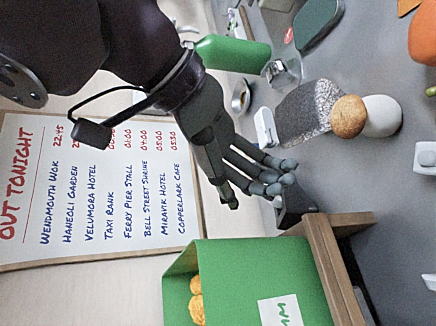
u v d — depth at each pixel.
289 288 0.322
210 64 0.641
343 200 0.448
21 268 0.490
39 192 0.554
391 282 0.369
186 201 0.642
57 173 0.584
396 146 0.364
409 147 0.348
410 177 0.346
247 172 0.345
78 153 0.620
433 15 0.261
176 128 0.738
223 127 0.314
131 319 0.508
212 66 0.647
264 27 0.698
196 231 0.614
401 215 0.356
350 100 0.333
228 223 0.663
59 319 0.479
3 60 0.157
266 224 0.674
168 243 0.583
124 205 0.594
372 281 0.395
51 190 0.563
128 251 0.551
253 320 0.290
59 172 0.586
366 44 0.410
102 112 0.709
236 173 0.336
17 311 0.472
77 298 0.499
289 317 0.304
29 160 0.580
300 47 0.527
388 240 0.373
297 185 0.545
